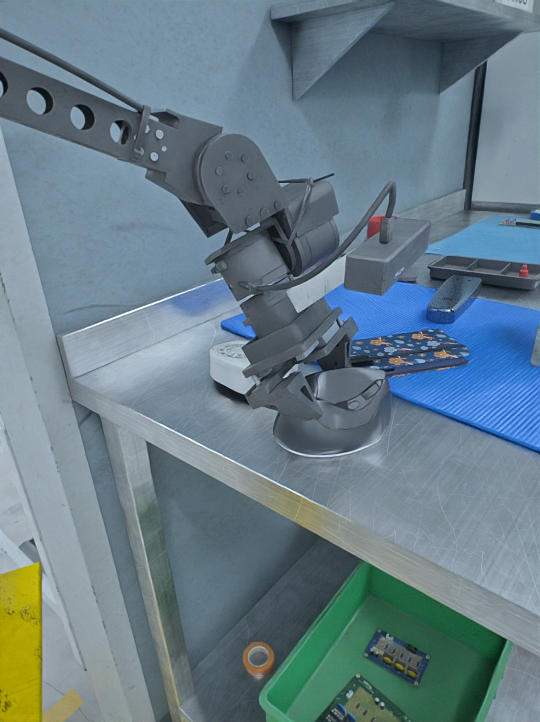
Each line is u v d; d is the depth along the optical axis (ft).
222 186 1.289
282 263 1.495
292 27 2.651
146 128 1.192
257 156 1.310
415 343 2.088
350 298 2.792
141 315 2.322
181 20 2.174
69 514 2.374
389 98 3.568
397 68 3.552
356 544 1.325
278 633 3.453
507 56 4.384
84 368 2.163
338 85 3.098
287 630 3.469
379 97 3.470
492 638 3.107
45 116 1.084
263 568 3.839
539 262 3.216
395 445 1.583
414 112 3.884
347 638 3.370
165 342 2.430
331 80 3.035
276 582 4.049
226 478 1.622
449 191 4.743
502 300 2.667
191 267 2.558
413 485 1.412
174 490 2.869
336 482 1.442
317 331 1.467
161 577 2.632
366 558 1.319
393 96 3.602
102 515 2.513
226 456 1.584
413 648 3.243
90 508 2.433
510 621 1.087
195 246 2.544
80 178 2.005
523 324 2.330
